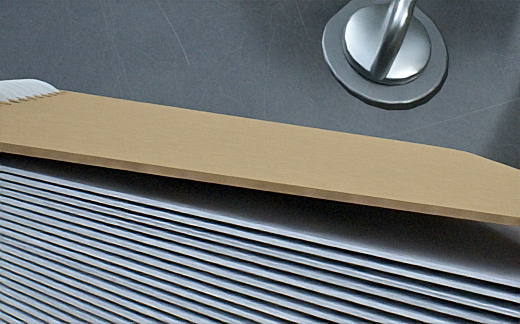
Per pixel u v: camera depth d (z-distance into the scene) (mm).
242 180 111
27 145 110
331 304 114
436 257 121
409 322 117
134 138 141
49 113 163
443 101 557
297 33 553
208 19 544
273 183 112
